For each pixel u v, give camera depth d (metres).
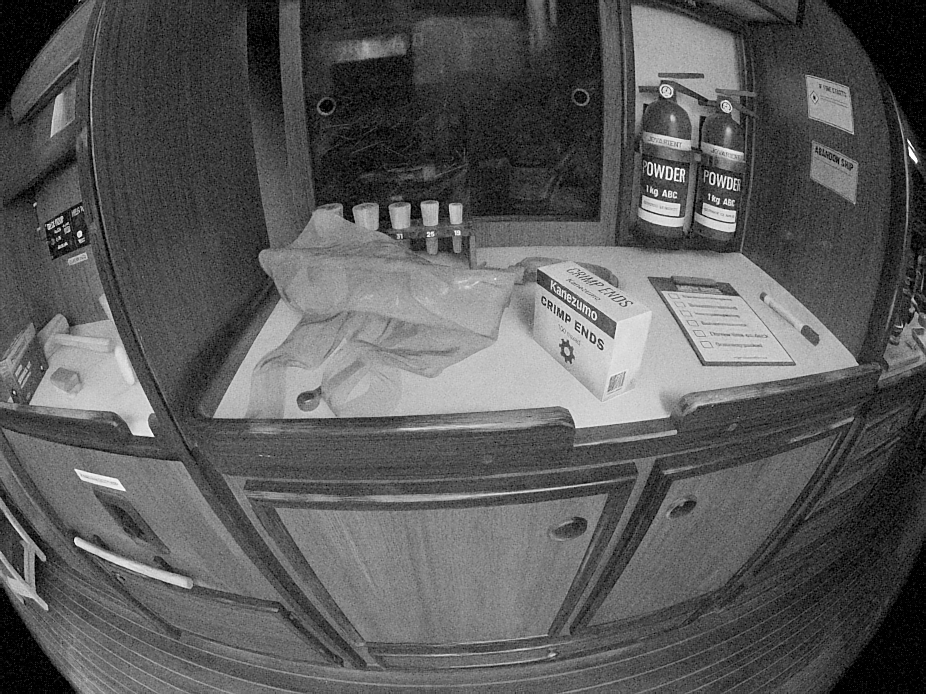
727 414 0.331
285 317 0.537
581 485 0.369
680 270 0.623
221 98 0.390
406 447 0.329
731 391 0.326
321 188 0.755
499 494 0.368
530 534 0.421
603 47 0.506
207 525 0.438
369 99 0.859
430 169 0.755
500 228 0.683
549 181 0.965
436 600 0.515
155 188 0.296
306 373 0.433
